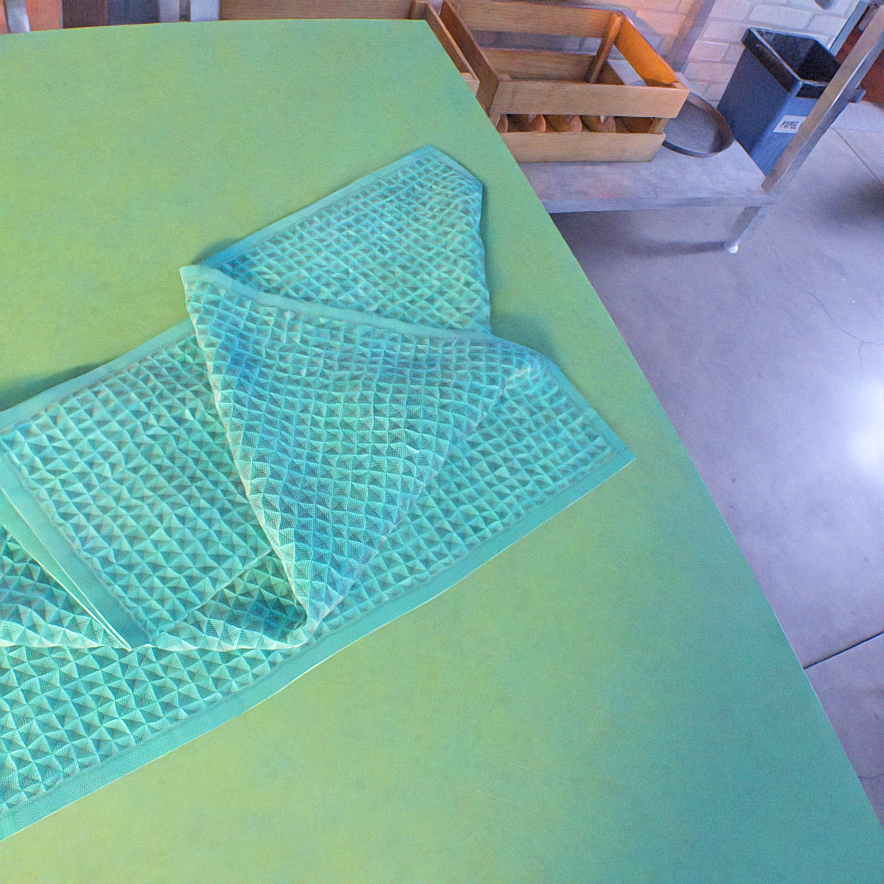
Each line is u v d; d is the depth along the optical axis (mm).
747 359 1693
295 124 552
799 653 1318
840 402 1696
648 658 389
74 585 329
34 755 297
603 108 1477
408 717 347
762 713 387
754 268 1884
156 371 406
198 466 377
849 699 1290
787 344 1757
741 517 1450
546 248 539
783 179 1681
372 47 632
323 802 318
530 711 361
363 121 571
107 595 328
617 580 410
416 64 632
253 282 455
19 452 359
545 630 385
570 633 387
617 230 1826
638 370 496
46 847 282
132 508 357
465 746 345
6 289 418
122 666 326
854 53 1413
